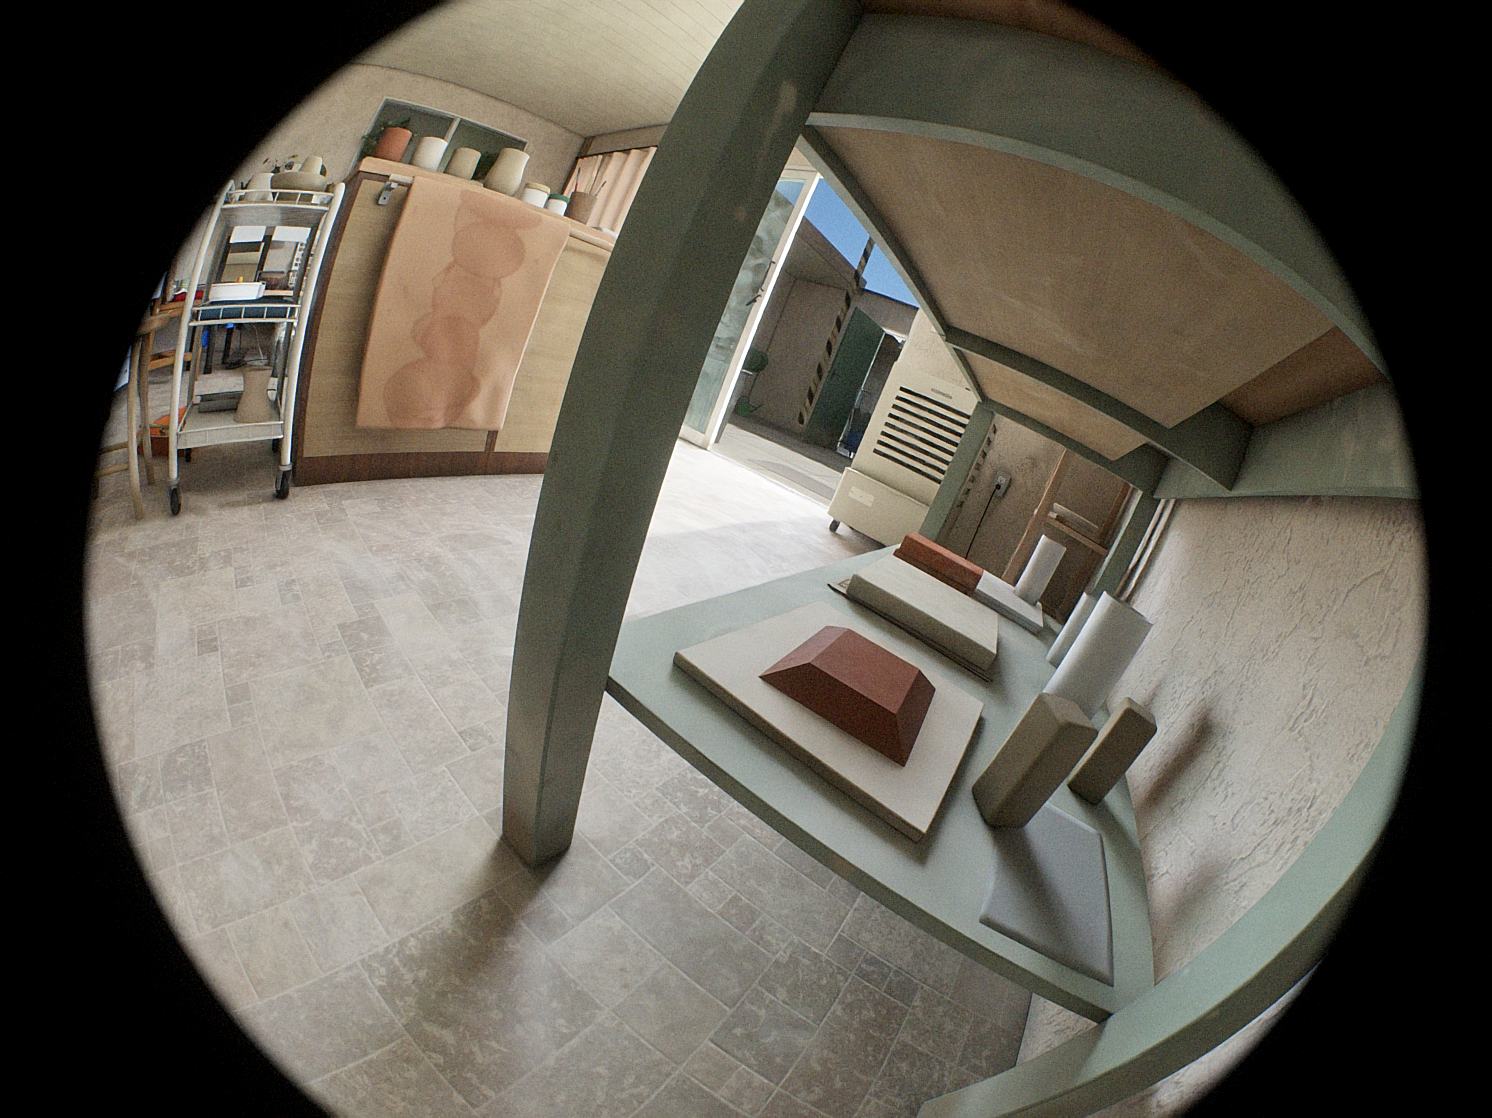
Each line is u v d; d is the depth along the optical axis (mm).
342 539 806
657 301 242
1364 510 235
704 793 658
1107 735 458
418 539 934
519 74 1901
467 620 779
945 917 284
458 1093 205
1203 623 629
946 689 585
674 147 215
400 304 832
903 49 175
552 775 401
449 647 702
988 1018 421
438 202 737
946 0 129
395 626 681
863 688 462
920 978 469
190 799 254
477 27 1145
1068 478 2019
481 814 483
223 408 705
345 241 662
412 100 1743
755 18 163
